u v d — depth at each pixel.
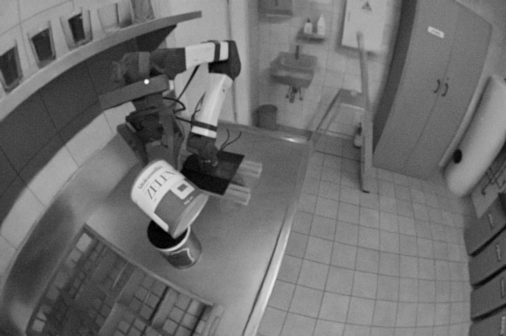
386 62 1.584
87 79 0.512
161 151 0.878
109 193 0.701
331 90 2.026
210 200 0.688
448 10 0.729
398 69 1.373
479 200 1.426
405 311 0.971
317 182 1.881
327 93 2.067
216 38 1.647
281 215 0.644
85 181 0.577
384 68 1.634
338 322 1.019
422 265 1.197
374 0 1.159
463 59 0.910
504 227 0.740
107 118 0.653
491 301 0.547
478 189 1.482
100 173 0.642
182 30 1.665
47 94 0.379
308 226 1.560
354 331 0.954
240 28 1.523
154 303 0.435
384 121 1.688
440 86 1.177
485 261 0.834
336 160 2.089
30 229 0.358
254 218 0.638
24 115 0.315
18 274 0.269
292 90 1.993
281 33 1.785
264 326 1.041
